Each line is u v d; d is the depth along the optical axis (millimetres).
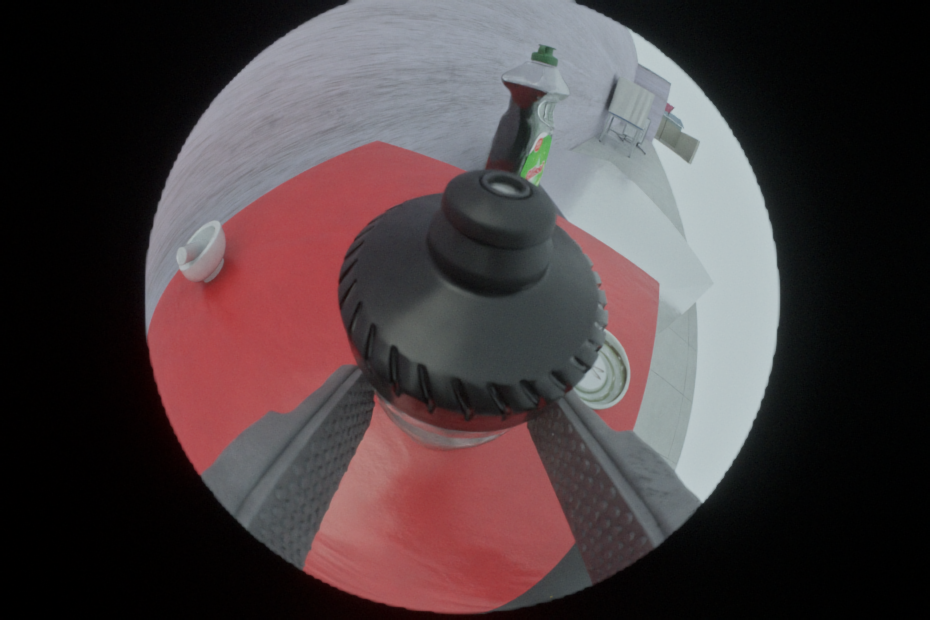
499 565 120
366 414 80
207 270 215
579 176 880
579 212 694
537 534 142
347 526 130
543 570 112
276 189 382
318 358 218
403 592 85
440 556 125
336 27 236
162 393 102
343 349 228
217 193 321
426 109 707
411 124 707
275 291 253
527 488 172
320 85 371
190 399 142
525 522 151
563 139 2246
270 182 443
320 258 291
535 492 169
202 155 217
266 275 264
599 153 3095
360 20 261
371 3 203
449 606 72
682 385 989
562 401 68
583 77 1595
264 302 242
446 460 182
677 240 756
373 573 99
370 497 153
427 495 162
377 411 199
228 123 233
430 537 137
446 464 180
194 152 183
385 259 50
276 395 187
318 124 453
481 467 181
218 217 356
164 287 244
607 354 248
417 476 171
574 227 399
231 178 337
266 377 194
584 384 227
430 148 865
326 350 224
